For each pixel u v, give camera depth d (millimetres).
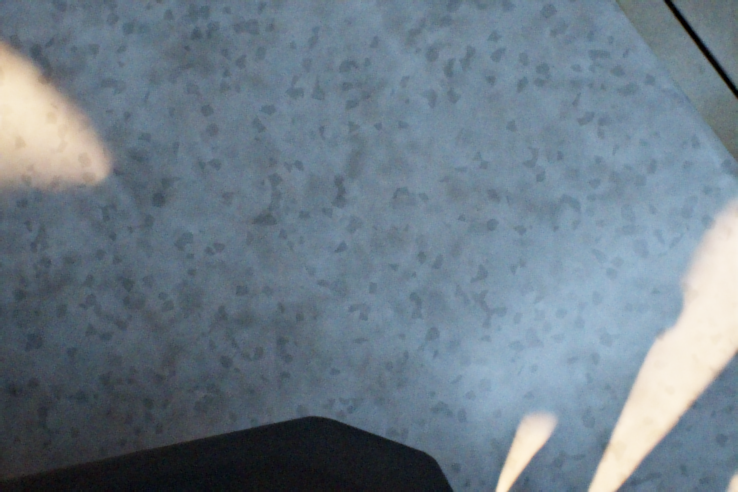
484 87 112
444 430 115
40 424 114
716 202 114
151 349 113
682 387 116
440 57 112
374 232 113
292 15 111
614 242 114
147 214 112
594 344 115
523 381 115
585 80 112
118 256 112
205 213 112
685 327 115
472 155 113
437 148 113
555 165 113
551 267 114
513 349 115
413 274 114
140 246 112
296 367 114
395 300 114
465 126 112
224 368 114
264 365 114
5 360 113
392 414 115
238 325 113
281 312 113
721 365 116
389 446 80
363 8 111
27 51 110
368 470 73
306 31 111
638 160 113
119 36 110
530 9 112
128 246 112
